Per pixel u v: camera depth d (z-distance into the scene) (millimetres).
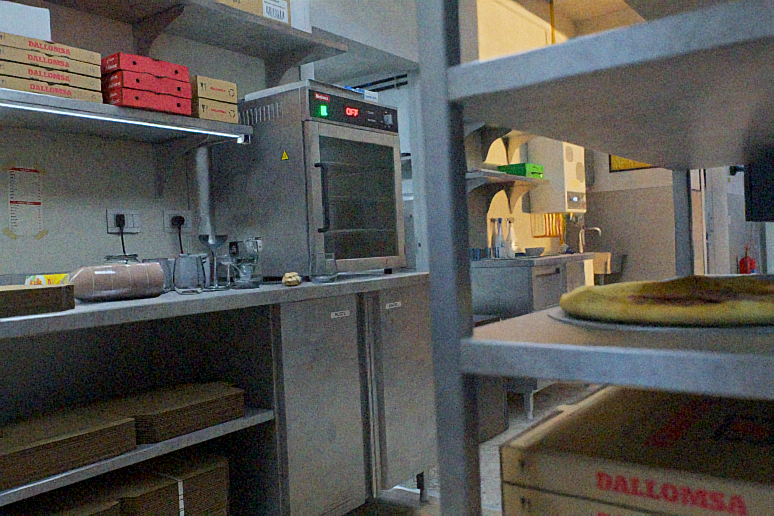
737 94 602
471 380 593
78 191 2124
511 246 4345
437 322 590
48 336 1999
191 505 1724
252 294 1795
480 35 4326
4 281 1901
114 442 1538
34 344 1966
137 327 2239
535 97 573
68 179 2099
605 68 492
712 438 650
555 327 628
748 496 529
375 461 2242
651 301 739
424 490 2571
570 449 637
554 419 746
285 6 2478
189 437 1686
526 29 4903
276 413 1920
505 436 3373
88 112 1810
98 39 2193
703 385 461
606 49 491
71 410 1716
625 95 583
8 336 1292
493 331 621
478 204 4242
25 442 1428
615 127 751
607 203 5624
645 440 654
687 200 1291
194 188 2484
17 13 1744
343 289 2099
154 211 2344
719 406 768
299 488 1946
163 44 2393
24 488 1361
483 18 4366
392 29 3536
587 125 729
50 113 1805
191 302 1636
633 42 479
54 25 2076
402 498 2608
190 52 2487
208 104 2138
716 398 805
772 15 426
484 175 3780
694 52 456
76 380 2065
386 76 6975
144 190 2315
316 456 2007
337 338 2099
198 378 2129
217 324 2059
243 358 1992
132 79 1887
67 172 2097
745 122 760
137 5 2121
